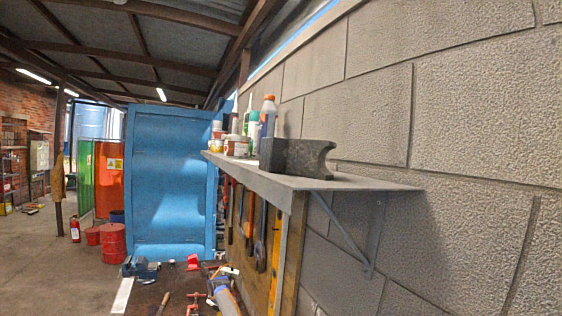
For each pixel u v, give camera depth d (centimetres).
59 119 278.9
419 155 33.9
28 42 161.8
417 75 33.9
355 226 46.7
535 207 18.4
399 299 34.6
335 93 55.3
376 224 40.9
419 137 33.9
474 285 23.6
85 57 246.5
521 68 19.3
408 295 33.1
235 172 45.4
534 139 18.6
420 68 33.3
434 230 30.4
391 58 39.0
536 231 17.8
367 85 45.0
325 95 59.4
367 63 45.0
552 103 16.5
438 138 30.8
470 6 24.0
